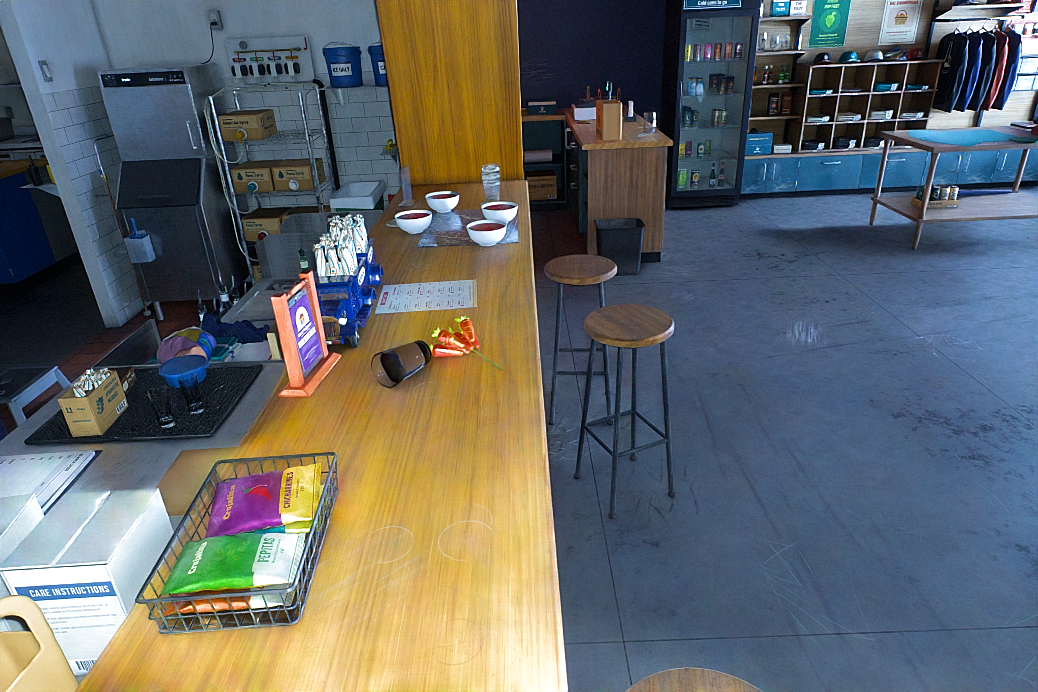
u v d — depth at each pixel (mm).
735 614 2157
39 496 1361
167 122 4221
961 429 3033
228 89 4514
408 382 1440
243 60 4510
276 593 828
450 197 2720
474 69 2920
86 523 1061
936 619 2106
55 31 4018
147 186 4240
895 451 2905
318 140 4777
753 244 5558
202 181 4271
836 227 5887
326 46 4506
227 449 1511
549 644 820
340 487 1119
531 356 1526
